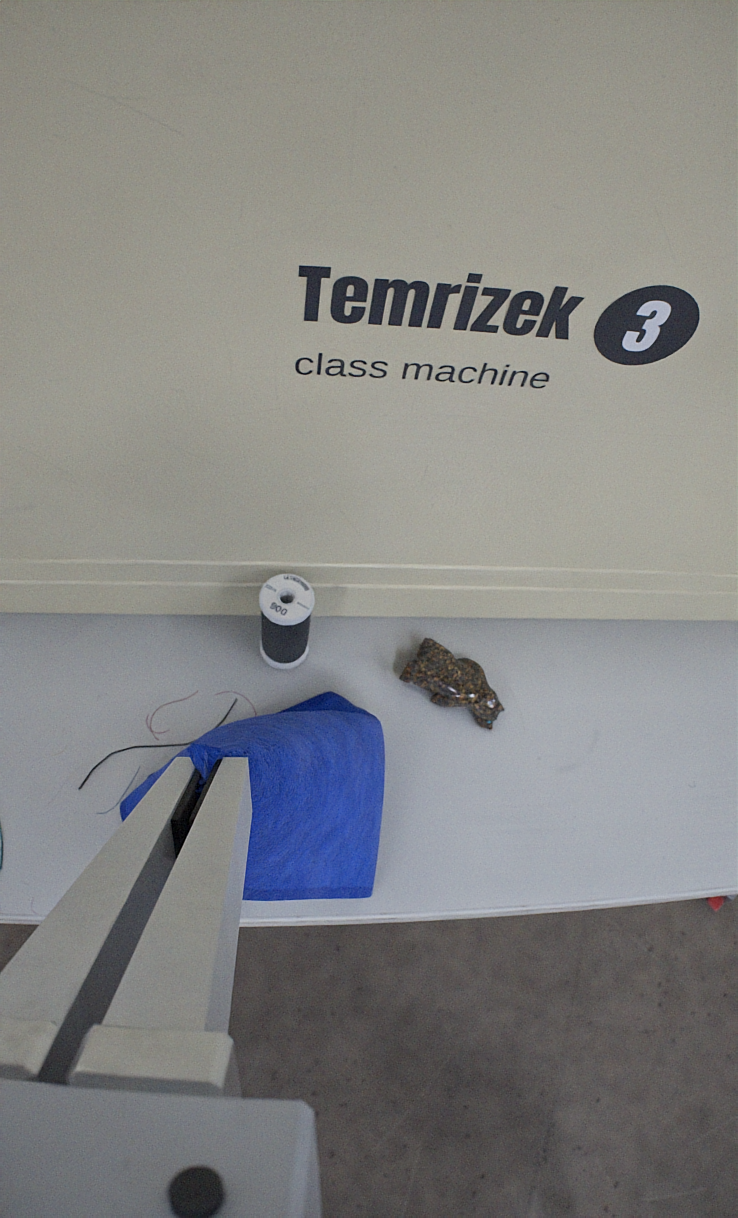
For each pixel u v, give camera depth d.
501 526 0.324
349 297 0.210
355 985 0.985
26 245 0.186
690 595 0.388
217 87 0.152
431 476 0.290
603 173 0.174
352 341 0.226
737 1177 0.907
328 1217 0.849
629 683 0.400
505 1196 0.879
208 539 0.324
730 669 0.411
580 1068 0.961
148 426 0.256
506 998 0.996
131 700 0.366
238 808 0.173
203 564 0.340
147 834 0.162
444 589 0.372
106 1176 0.072
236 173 0.172
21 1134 0.077
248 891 0.250
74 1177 0.072
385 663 0.389
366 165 0.172
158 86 0.151
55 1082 0.100
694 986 1.024
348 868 0.308
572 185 0.178
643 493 0.304
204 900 0.138
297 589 0.339
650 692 0.399
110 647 0.377
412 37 0.144
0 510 0.296
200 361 0.230
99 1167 0.073
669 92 0.154
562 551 0.345
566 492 0.303
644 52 0.146
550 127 0.163
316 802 0.262
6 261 0.190
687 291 0.209
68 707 0.360
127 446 0.265
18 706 0.357
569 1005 0.998
